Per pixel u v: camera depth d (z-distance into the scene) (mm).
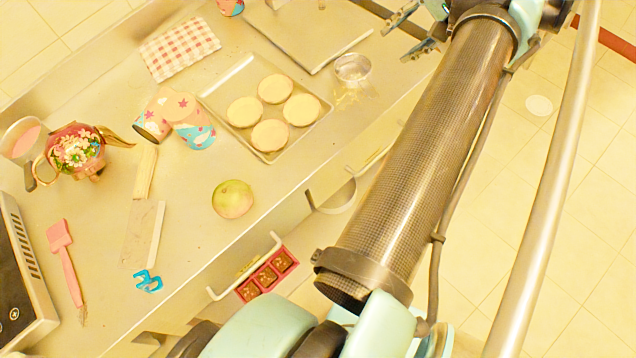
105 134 798
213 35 960
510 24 315
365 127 784
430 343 825
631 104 1692
